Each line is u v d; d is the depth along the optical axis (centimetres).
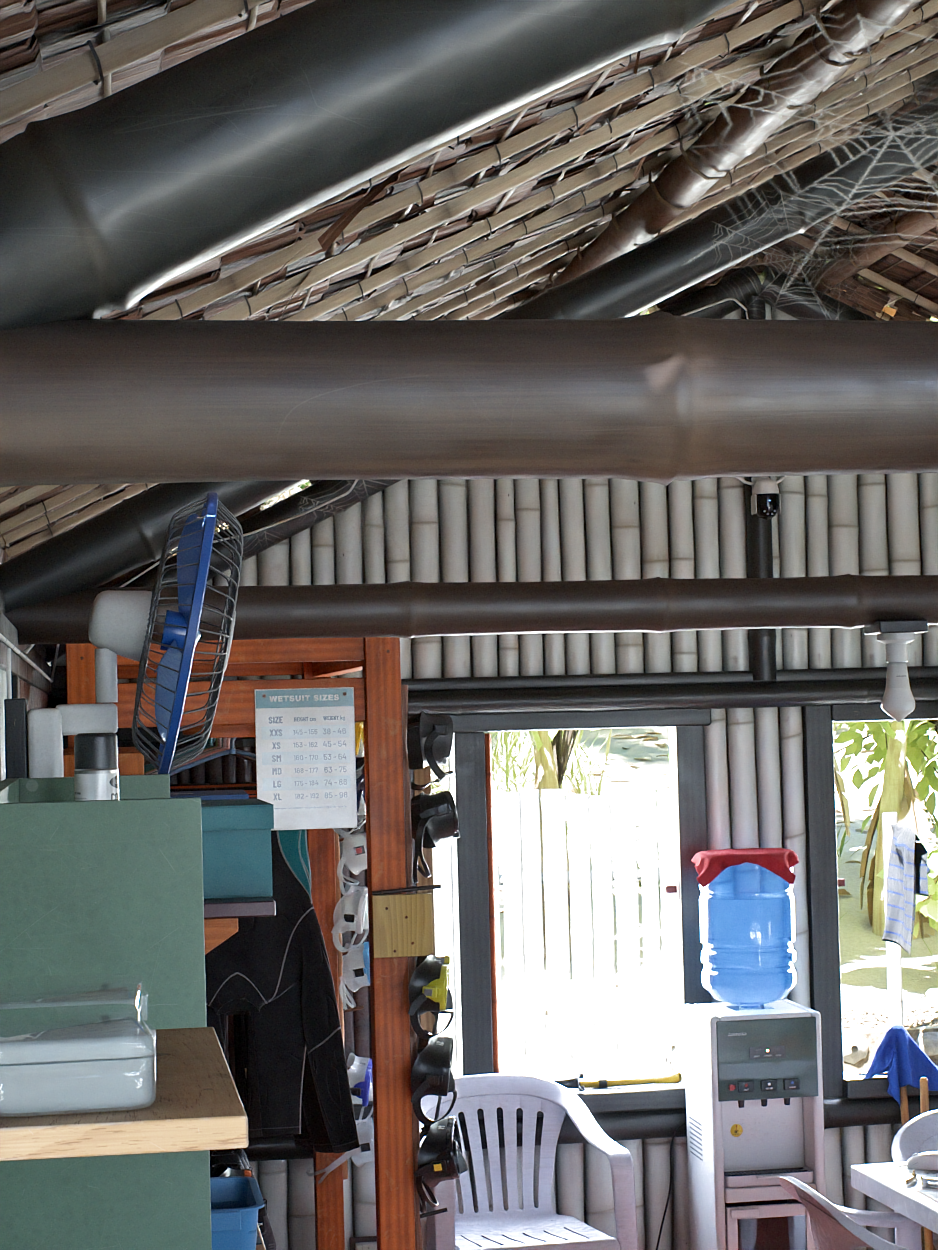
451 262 389.8
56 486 409.8
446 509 691.4
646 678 695.4
